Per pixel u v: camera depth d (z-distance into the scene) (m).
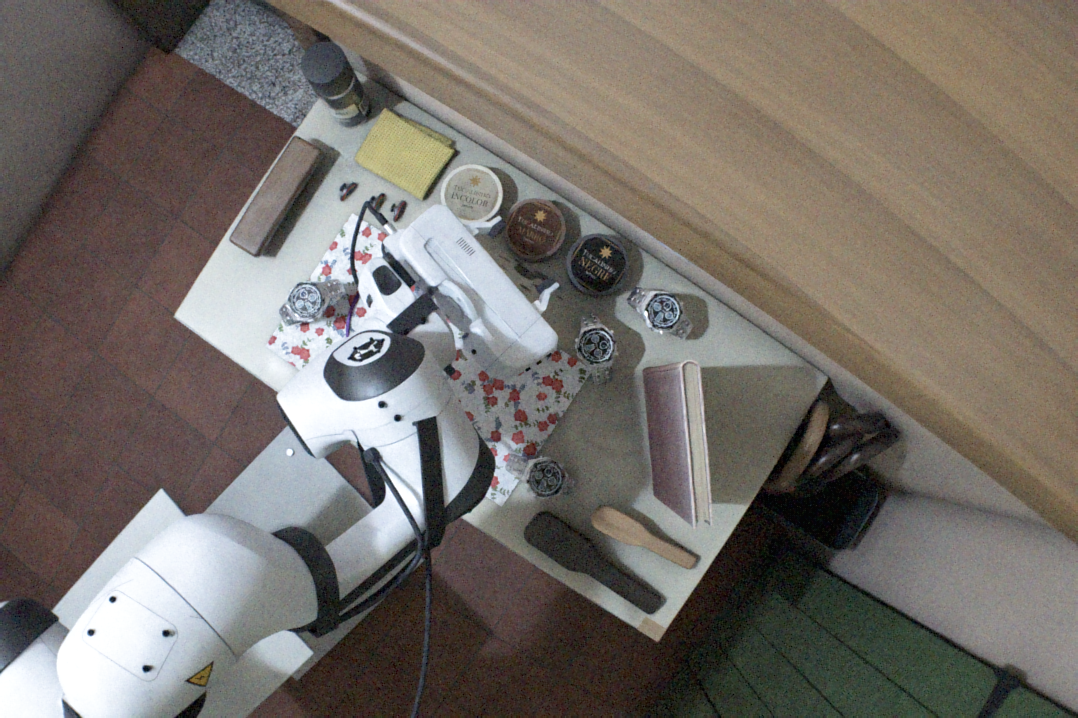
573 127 0.112
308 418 0.698
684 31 0.113
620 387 0.980
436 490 0.680
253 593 0.537
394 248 0.820
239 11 1.864
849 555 1.427
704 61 0.112
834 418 0.962
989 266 0.111
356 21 0.114
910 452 1.067
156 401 1.828
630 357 0.982
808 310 0.113
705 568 0.972
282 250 0.986
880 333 0.111
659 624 0.970
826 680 1.175
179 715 0.517
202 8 1.852
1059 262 0.111
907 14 0.113
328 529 1.806
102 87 1.781
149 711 0.478
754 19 0.113
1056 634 0.790
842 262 0.111
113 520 1.817
